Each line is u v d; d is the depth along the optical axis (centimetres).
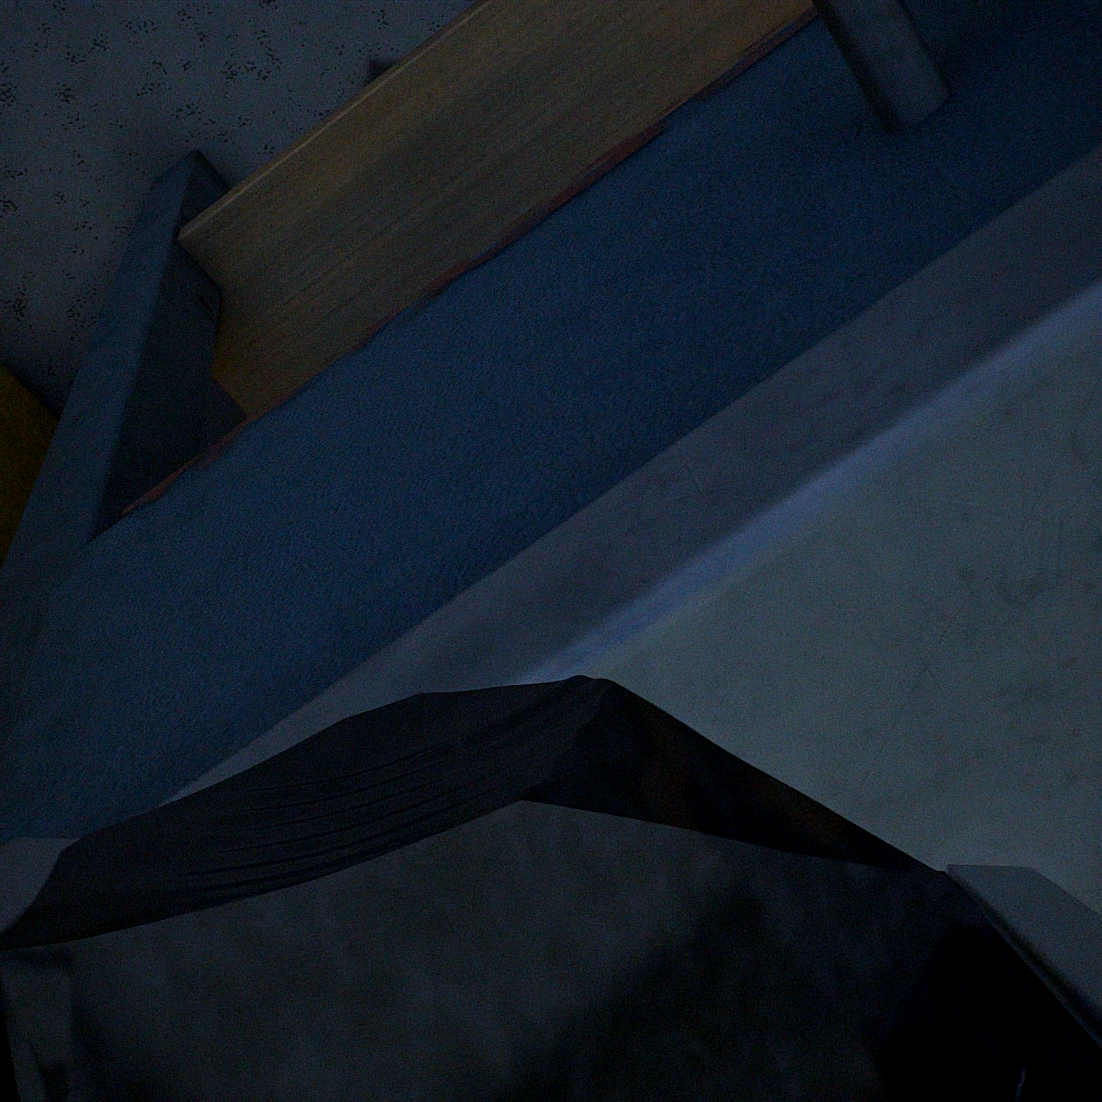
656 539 15.2
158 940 6.3
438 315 29.5
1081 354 13.9
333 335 75.6
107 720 23.9
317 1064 6.7
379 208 73.1
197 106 91.9
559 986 6.8
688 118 29.3
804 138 24.6
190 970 6.4
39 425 92.1
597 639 14.6
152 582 27.8
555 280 26.8
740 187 24.7
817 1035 7.1
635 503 16.0
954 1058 7.3
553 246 28.4
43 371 97.9
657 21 71.3
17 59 88.9
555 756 7.1
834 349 15.9
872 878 6.9
